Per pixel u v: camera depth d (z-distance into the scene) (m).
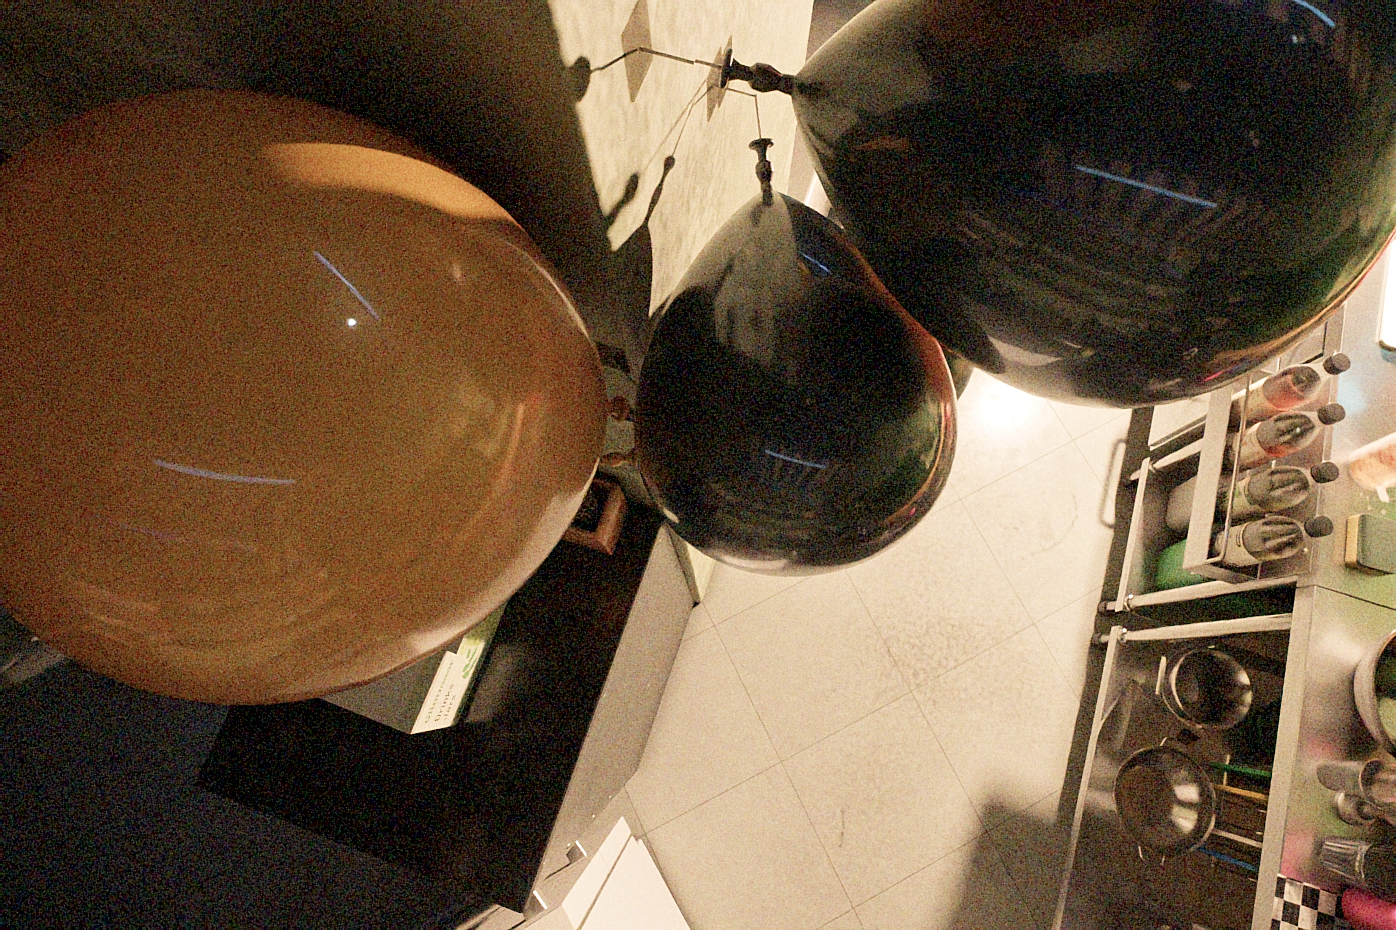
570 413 0.265
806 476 0.356
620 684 1.046
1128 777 1.792
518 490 0.241
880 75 0.263
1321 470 1.219
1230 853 1.756
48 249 0.180
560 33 0.231
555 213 0.329
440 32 0.242
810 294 0.367
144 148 0.192
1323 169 0.219
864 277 0.382
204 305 0.179
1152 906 1.693
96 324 0.175
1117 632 1.900
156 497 0.180
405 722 0.730
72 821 1.939
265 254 0.186
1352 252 0.236
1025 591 2.088
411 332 0.204
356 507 0.198
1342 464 1.303
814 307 0.364
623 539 0.912
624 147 0.320
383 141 0.232
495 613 0.859
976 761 1.967
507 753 0.846
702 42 0.384
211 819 1.939
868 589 2.093
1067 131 0.231
